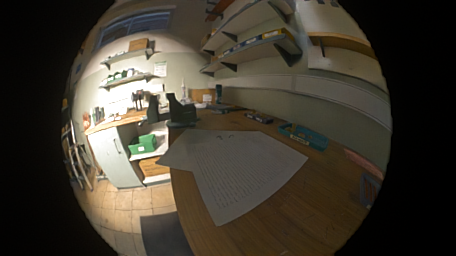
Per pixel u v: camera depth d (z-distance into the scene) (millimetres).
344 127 239
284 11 255
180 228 523
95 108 507
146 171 879
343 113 237
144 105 1048
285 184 151
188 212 105
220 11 712
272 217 96
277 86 514
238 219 100
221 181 166
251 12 353
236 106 910
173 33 874
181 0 590
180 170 186
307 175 159
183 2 633
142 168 845
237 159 226
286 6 203
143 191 782
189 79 1266
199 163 209
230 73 956
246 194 139
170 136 327
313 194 111
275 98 586
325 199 89
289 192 132
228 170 193
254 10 327
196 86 1354
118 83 715
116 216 284
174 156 225
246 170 192
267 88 583
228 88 1041
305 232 54
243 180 168
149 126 1144
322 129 352
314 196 107
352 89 155
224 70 1041
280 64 486
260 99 699
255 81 653
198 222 93
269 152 245
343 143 246
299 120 468
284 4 192
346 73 161
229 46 864
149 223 455
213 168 197
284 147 270
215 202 126
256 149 261
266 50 433
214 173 184
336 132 282
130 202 564
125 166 636
